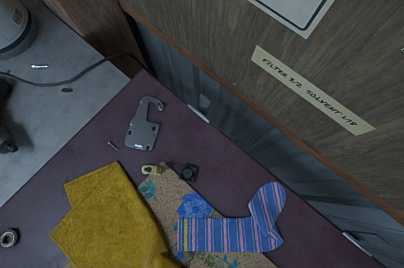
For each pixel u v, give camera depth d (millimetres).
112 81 549
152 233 408
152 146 465
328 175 633
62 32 588
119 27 666
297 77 323
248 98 516
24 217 438
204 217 429
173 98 497
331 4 212
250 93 460
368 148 337
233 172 454
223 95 716
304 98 349
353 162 394
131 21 788
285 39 285
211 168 457
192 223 424
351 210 710
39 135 517
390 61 215
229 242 415
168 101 495
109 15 609
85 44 577
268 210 426
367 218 672
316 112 357
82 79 552
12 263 417
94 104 535
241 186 447
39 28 592
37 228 432
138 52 819
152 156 465
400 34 192
